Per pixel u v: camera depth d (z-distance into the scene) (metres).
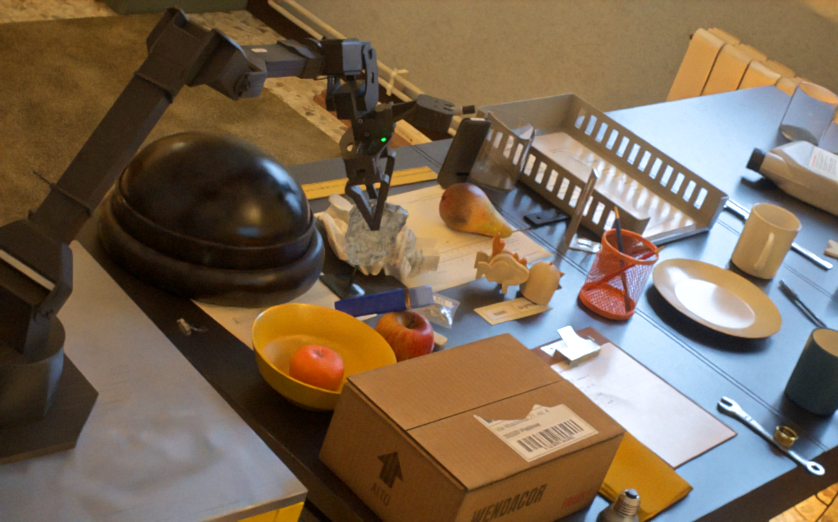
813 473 1.944
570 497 1.692
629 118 2.800
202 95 4.133
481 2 4.149
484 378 1.694
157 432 1.579
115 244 1.856
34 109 3.777
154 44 1.532
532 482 1.605
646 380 2.015
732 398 2.051
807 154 2.747
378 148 1.849
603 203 2.320
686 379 2.057
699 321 2.167
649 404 1.966
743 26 3.632
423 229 2.189
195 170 1.830
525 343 2.008
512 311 2.065
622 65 3.879
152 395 1.629
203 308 1.845
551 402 1.693
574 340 2.020
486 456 1.570
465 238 2.203
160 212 1.826
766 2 3.581
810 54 3.529
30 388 1.490
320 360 1.735
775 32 3.579
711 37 3.562
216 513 1.501
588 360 2.013
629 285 2.110
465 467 1.542
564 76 4.005
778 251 2.366
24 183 3.468
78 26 4.263
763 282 2.385
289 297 1.886
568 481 1.665
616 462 1.822
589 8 3.917
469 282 2.100
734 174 2.726
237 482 1.550
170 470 1.534
